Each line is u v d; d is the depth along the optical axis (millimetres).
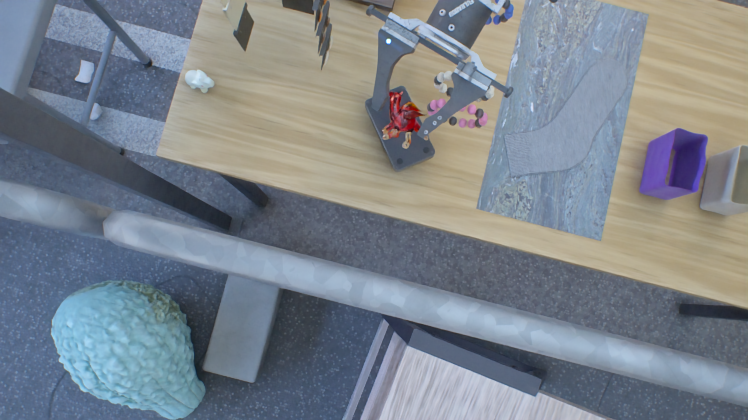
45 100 1720
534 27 1015
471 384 827
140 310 1418
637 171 995
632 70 1014
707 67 1021
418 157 940
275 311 1611
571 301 1720
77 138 754
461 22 635
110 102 1728
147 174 1007
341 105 987
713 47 1026
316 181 971
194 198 1302
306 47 995
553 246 975
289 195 1720
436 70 1000
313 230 1711
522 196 982
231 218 1694
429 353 829
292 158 973
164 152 965
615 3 1027
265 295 1587
